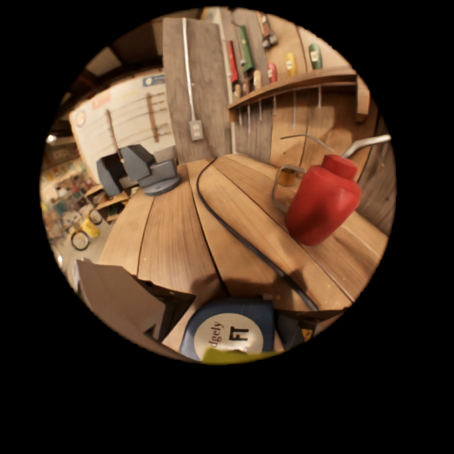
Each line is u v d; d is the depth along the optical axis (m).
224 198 0.201
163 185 0.240
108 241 0.095
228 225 0.132
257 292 0.054
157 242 0.115
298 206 0.092
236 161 0.432
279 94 0.164
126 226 0.136
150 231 0.132
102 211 0.953
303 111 0.147
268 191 0.204
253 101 0.260
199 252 0.104
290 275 0.059
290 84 0.101
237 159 0.459
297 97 0.139
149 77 0.641
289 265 0.069
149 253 0.097
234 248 0.106
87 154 0.656
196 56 0.229
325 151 0.136
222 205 0.183
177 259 0.094
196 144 0.535
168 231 0.135
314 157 0.172
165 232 0.133
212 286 0.066
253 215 0.151
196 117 0.451
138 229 0.134
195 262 0.092
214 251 0.105
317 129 0.136
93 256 0.431
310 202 0.071
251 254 0.095
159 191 0.231
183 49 0.175
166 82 0.277
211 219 0.154
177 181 0.272
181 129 0.455
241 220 0.146
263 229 0.124
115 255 0.077
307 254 0.071
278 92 0.161
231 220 0.148
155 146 1.284
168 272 0.078
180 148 0.508
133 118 0.894
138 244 0.106
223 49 0.224
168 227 0.142
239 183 0.250
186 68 0.257
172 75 0.264
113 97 0.530
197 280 0.072
